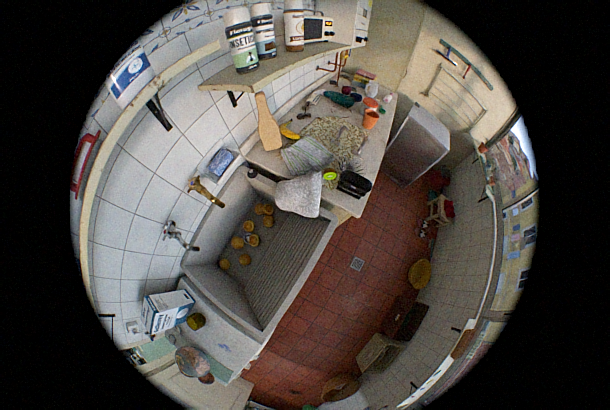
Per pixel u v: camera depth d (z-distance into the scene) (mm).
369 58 721
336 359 938
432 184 1567
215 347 375
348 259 1318
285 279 551
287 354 976
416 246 1325
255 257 811
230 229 800
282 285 533
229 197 665
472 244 688
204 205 557
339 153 631
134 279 225
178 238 375
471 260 624
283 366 906
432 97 860
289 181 562
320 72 764
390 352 797
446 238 1139
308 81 731
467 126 740
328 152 601
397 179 1491
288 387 750
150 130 193
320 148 602
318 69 705
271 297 528
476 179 821
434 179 1511
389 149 1278
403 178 1404
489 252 424
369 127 670
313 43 355
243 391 520
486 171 569
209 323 424
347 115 728
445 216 1123
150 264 319
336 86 844
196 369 195
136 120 134
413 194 1527
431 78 681
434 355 333
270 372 857
